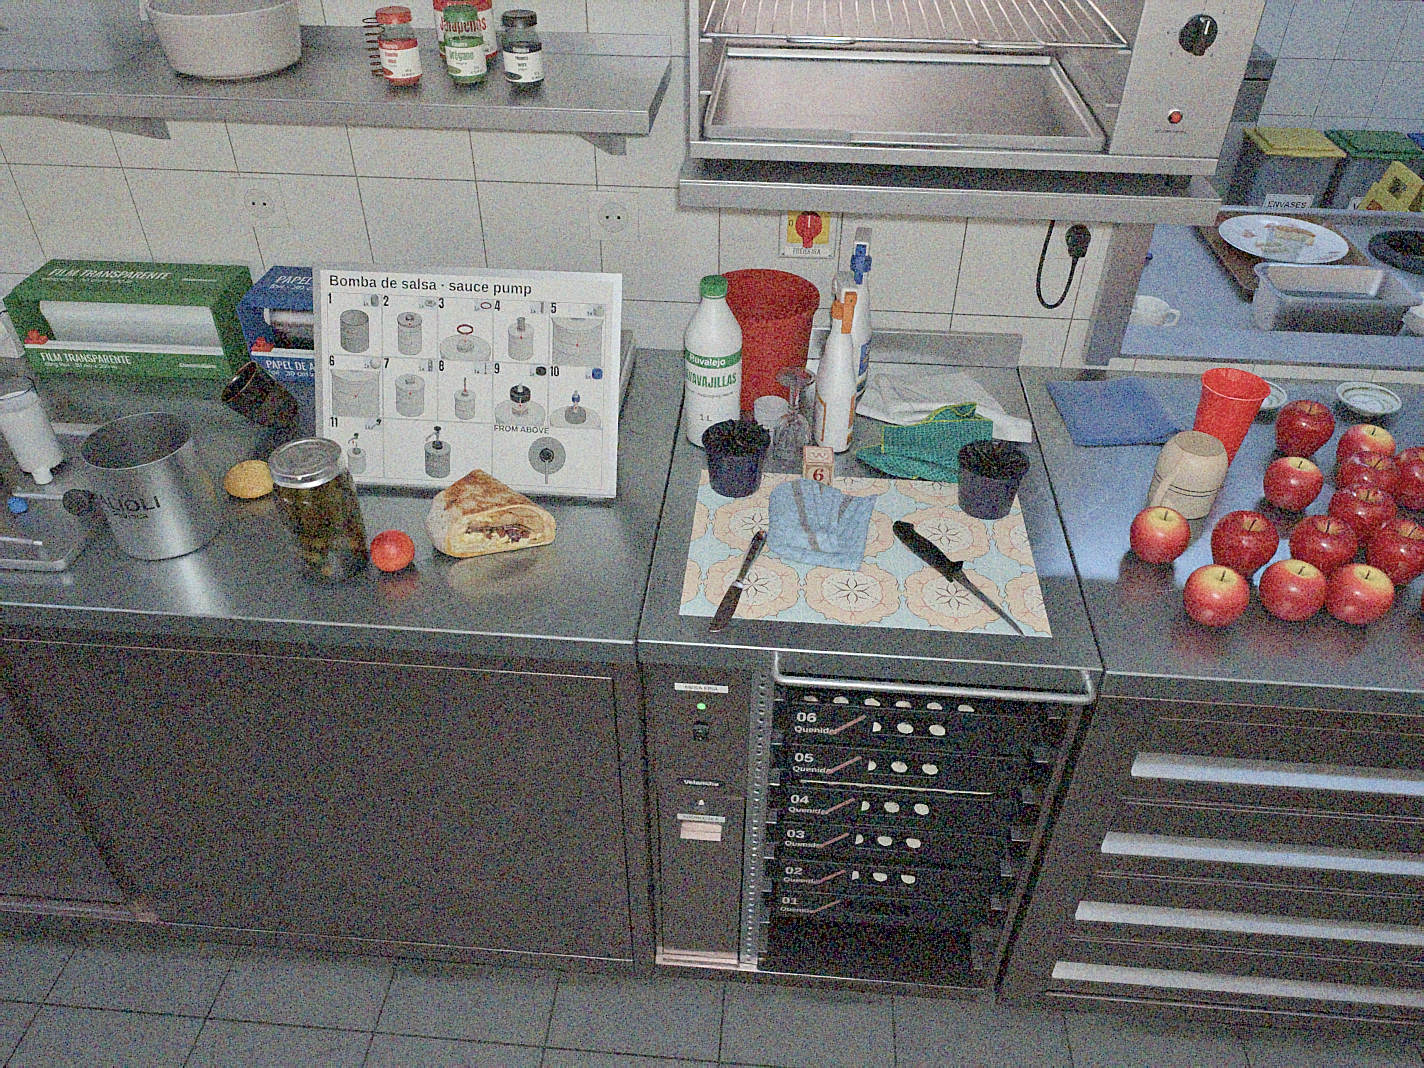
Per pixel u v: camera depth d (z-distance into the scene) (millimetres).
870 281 1792
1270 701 1283
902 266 1771
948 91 1385
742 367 1683
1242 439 1573
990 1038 1846
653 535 1477
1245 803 1423
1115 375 1835
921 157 1223
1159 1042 1842
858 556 1417
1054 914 1595
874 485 1573
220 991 1903
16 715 1508
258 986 1911
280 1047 1825
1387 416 1736
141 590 1379
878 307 1819
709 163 1262
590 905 1686
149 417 1441
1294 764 1393
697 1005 1889
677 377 1819
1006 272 1762
